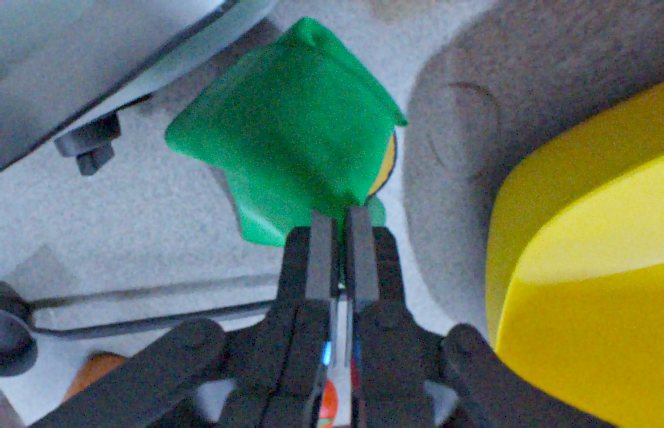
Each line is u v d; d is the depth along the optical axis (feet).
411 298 0.841
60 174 0.875
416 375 0.189
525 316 0.689
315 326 0.240
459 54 0.512
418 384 0.184
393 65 0.579
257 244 0.866
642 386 0.604
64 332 0.955
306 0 0.559
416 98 0.601
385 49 0.563
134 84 0.269
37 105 0.203
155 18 0.168
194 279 0.943
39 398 1.286
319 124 0.374
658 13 0.478
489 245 0.561
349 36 0.580
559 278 0.669
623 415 0.579
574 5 0.474
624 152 0.357
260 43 0.647
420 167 0.683
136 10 0.165
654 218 0.589
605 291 0.648
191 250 0.907
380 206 0.571
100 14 0.166
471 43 0.501
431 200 0.711
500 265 0.484
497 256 0.504
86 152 0.613
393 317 0.218
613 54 0.495
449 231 0.730
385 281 0.268
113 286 0.999
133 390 0.245
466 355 0.179
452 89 0.548
